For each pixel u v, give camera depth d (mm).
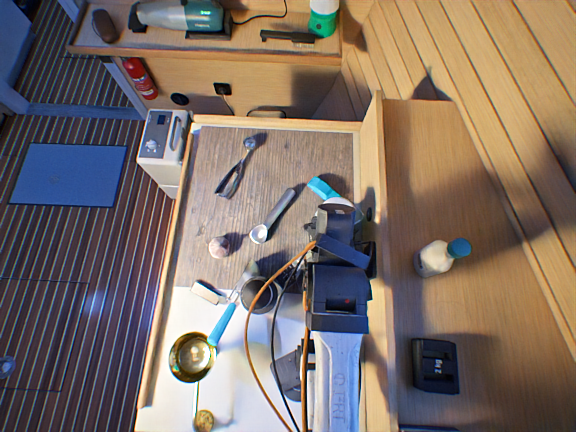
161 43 1132
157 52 1104
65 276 1586
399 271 671
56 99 1948
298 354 632
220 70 1490
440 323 636
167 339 765
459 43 770
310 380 539
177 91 1649
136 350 1472
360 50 1256
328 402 347
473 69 742
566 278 601
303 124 951
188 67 1483
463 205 721
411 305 648
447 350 587
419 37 916
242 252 834
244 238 847
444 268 572
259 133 957
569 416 582
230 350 757
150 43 1132
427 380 572
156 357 752
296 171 914
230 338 766
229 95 1641
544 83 583
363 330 370
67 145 1831
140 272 1593
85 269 1598
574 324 601
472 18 720
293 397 722
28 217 1691
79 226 1674
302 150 937
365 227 819
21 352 1469
